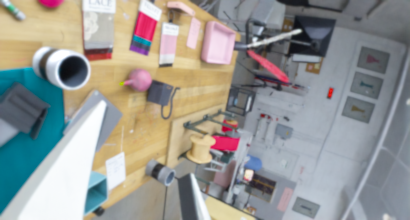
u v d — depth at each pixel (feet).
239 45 4.003
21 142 1.179
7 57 0.976
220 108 4.575
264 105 21.361
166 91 2.194
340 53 17.140
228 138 3.543
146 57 2.100
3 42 0.930
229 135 3.591
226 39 3.862
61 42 1.265
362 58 16.262
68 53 1.026
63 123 1.453
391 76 15.297
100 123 0.208
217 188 15.901
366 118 16.862
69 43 1.322
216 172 16.300
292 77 19.573
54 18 1.165
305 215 20.874
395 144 12.877
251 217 7.391
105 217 6.274
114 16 1.592
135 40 1.864
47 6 1.071
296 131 20.110
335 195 19.167
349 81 17.161
